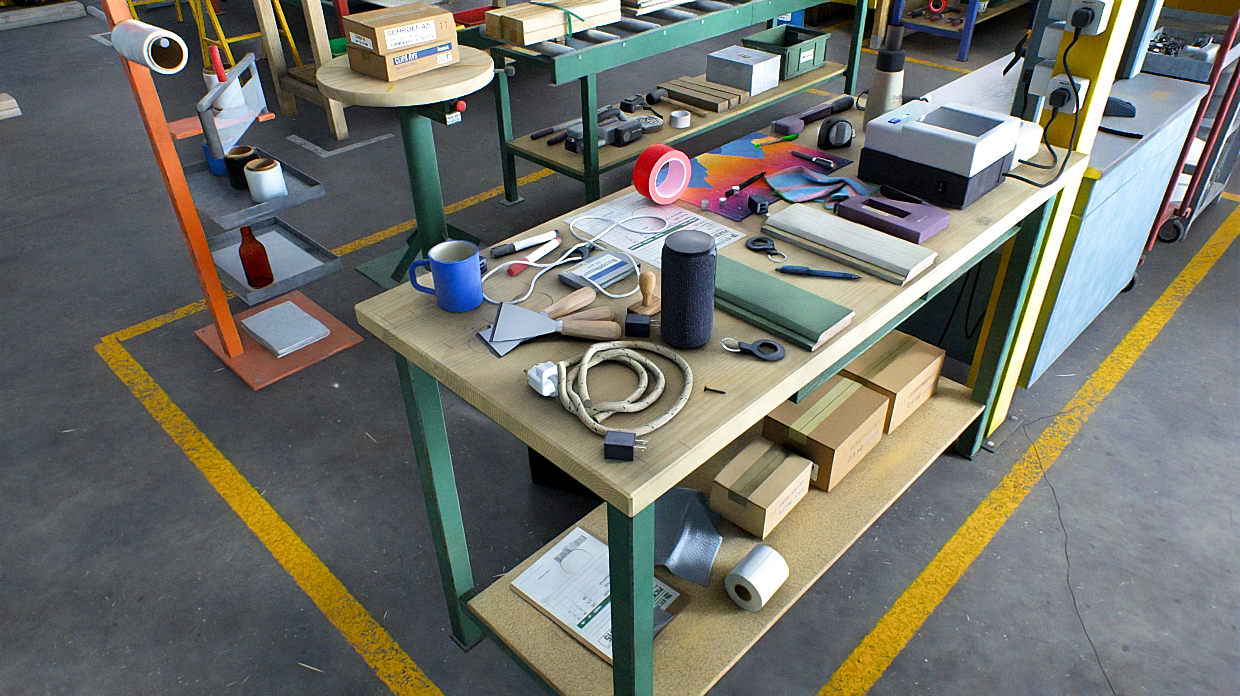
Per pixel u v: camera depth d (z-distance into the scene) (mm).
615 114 3562
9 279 3293
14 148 4463
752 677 1812
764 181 1782
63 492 2306
